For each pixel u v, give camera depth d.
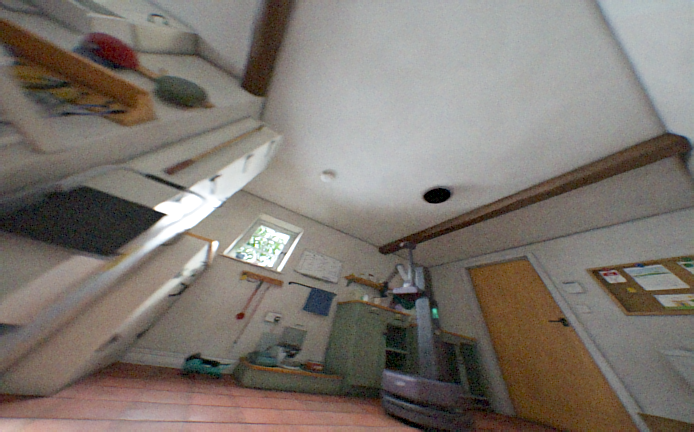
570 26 0.974
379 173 1.955
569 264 2.126
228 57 1.314
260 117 1.644
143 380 0.984
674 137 1.241
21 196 0.530
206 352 1.468
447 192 1.958
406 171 1.882
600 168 1.459
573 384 1.671
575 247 2.175
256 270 2.022
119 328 0.834
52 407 0.607
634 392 1.411
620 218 1.962
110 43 0.820
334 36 1.142
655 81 1.032
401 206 2.327
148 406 0.723
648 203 1.765
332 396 1.348
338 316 2.099
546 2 0.924
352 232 3.024
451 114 1.397
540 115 1.317
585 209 1.934
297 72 1.325
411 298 1.782
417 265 3.581
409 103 1.379
